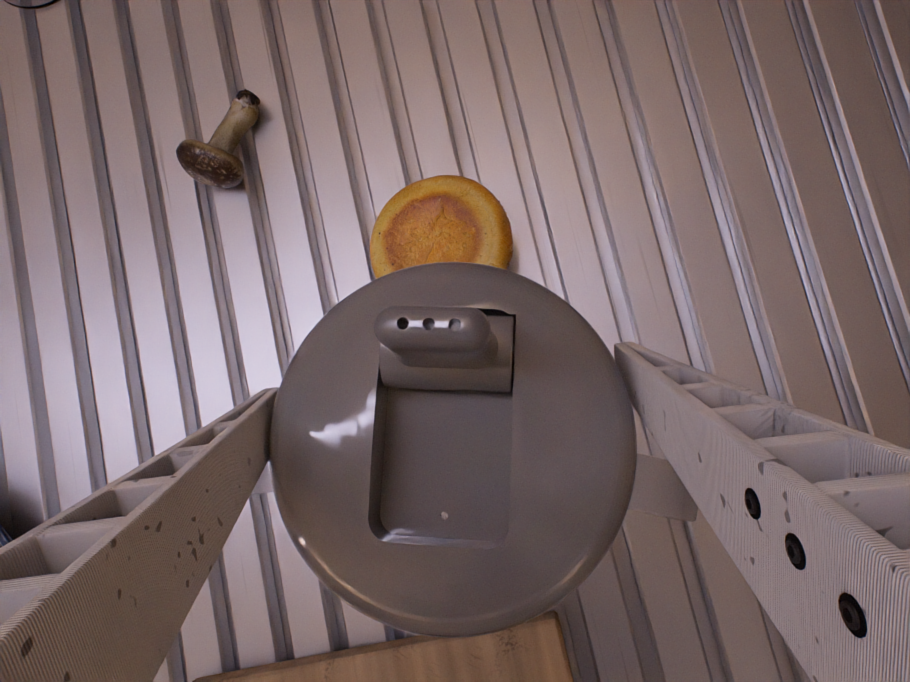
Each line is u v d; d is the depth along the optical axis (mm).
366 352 117
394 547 110
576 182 334
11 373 373
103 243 373
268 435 124
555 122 339
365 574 111
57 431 365
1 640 54
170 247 380
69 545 76
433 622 110
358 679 310
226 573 341
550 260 344
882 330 304
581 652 321
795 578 64
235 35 374
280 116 364
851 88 318
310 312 349
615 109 335
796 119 320
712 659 312
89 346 367
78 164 381
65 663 61
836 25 322
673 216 325
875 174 312
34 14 410
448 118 350
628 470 112
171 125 374
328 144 358
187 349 371
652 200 339
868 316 306
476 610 109
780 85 323
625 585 321
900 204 309
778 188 330
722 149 324
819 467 73
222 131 349
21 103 391
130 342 372
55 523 78
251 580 339
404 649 308
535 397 111
